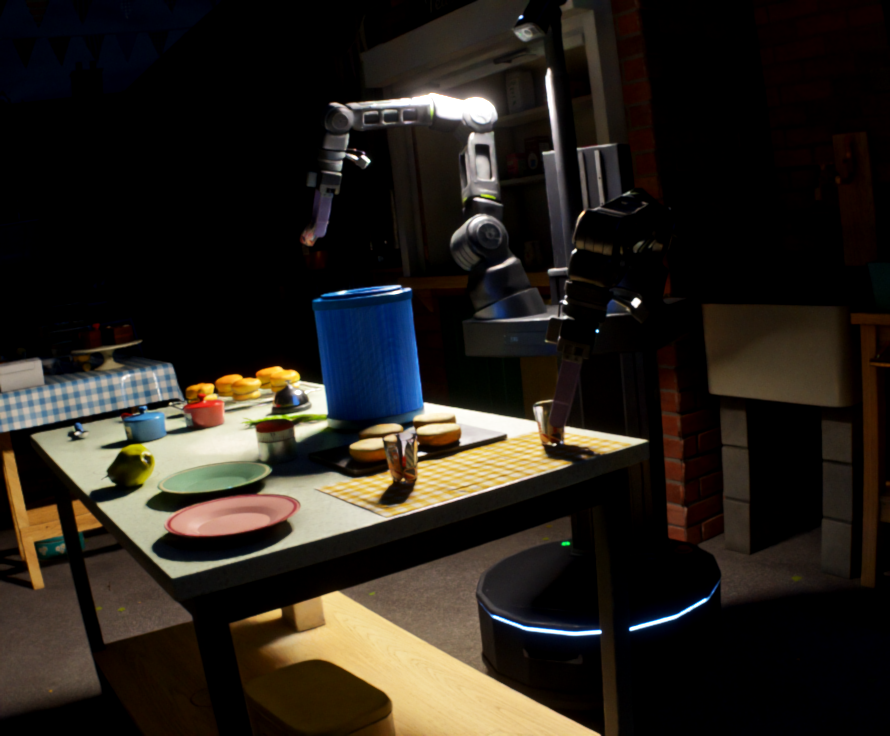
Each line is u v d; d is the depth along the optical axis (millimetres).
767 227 3044
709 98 2846
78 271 9891
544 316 1952
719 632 2058
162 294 8202
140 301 7974
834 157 2837
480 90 4083
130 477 1308
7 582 3172
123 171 9896
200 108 6880
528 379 3423
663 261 2779
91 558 3424
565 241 2049
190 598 978
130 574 3207
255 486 1273
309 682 1527
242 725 998
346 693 1476
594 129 3745
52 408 3039
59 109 6308
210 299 7164
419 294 3875
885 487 2333
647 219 1425
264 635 2008
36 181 9323
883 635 2068
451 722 1550
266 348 7264
